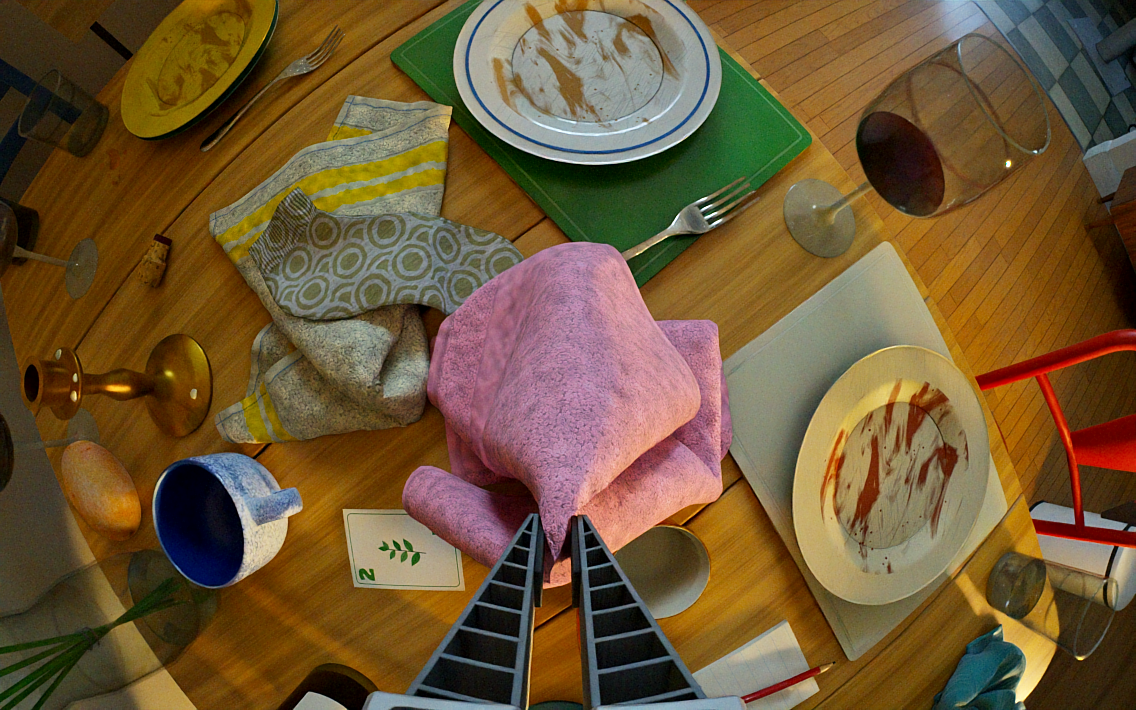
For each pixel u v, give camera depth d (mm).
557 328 218
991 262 1069
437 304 303
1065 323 1060
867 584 294
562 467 151
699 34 305
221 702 321
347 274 293
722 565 320
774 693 312
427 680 76
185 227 333
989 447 292
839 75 1089
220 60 323
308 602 323
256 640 322
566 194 322
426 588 321
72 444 280
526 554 127
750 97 323
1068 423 1051
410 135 318
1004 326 1064
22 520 494
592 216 322
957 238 1072
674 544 312
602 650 88
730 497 322
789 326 318
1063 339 1059
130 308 332
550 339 215
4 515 459
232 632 323
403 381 294
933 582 311
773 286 325
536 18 318
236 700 321
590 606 100
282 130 334
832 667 316
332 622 322
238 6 321
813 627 318
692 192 321
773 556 320
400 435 326
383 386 295
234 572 286
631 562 314
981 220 1073
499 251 326
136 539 326
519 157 324
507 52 317
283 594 323
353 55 335
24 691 125
